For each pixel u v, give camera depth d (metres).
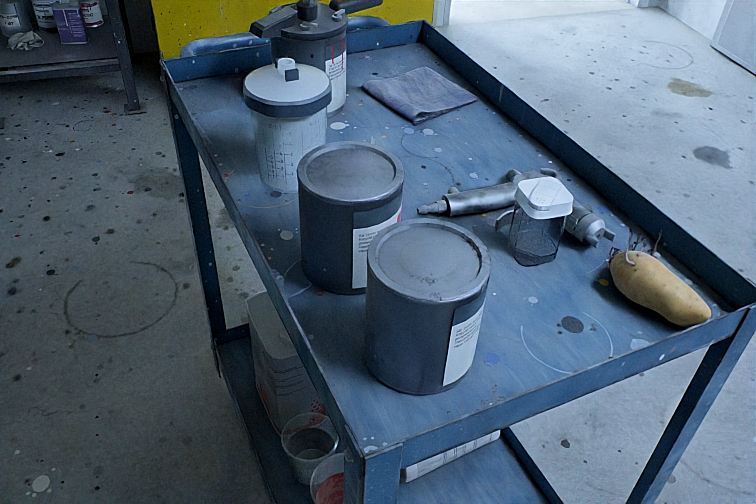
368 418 0.621
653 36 3.339
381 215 0.680
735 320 0.698
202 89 1.071
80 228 2.081
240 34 1.178
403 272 0.588
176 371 1.685
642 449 1.567
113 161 2.357
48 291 1.875
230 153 0.938
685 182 2.394
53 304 1.839
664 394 1.689
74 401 1.607
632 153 2.524
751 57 3.038
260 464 1.241
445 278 0.584
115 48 2.551
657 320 0.729
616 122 2.692
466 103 1.056
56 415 1.576
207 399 1.626
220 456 1.512
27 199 2.179
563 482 1.496
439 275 0.585
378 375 0.651
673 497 1.479
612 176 0.869
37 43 2.547
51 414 1.577
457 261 0.600
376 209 0.671
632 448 1.568
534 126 0.992
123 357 1.711
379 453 0.548
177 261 1.986
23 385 1.636
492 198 0.844
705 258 0.766
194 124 0.916
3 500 1.416
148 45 2.982
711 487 1.501
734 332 0.716
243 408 1.370
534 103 2.783
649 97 2.860
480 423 0.597
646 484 0.974
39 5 2.558
